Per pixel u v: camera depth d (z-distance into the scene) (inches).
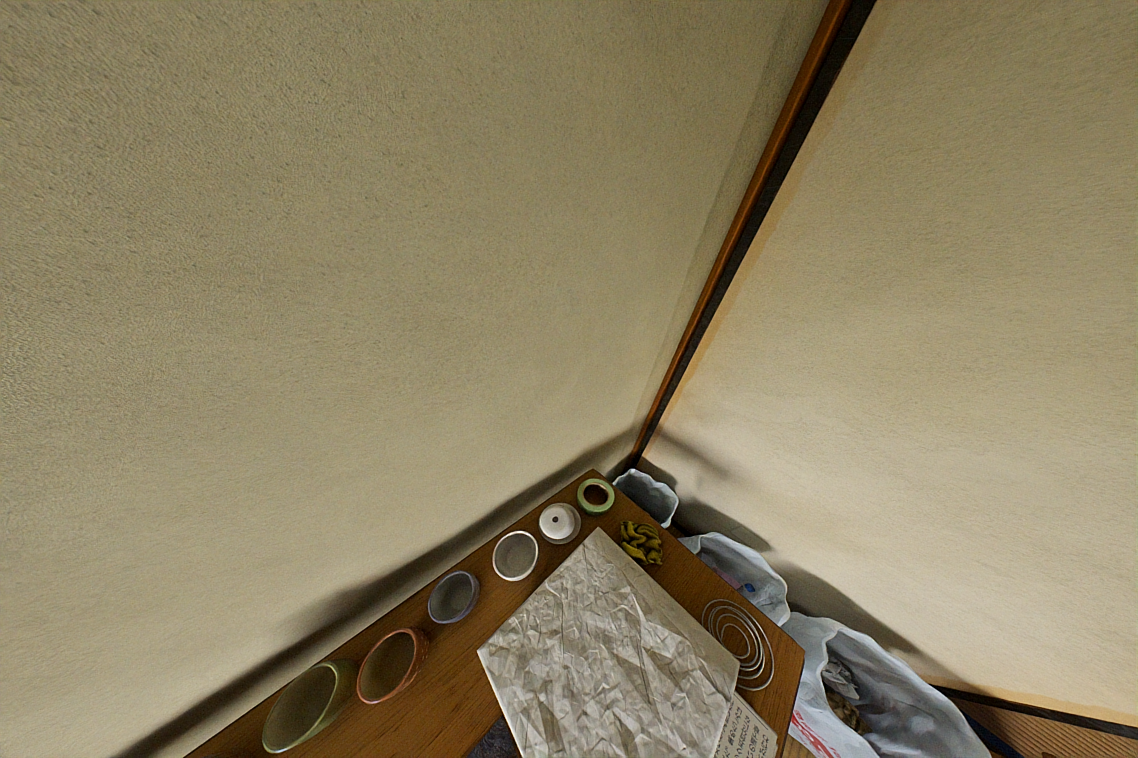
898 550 19.82
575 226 9.65
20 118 3.34
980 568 16.67
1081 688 15.82
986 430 13.73
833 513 22.29
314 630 14.82
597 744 10.85
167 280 4.77
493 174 7.01
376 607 18.01
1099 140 8.81
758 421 23.40
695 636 13.92
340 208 5.60
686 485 36.51
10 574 5.76
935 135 10.91
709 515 35.86
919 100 10.80
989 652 18.56
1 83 3.18
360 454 9.67
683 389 28.28
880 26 10.67
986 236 11.14
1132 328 9.85
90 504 5.90
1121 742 25.21
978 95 9.90
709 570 18.08
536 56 6.13
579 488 22.44
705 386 25.90
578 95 7.16
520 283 9.62
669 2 7.20
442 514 16.11
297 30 4.14
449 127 5.92
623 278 13.38
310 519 10.01
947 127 10.64
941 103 10.49
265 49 4.07
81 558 6.37
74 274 4.18
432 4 4.79
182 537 7.52
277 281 5.66
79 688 8.26
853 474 19.61
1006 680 18.61
